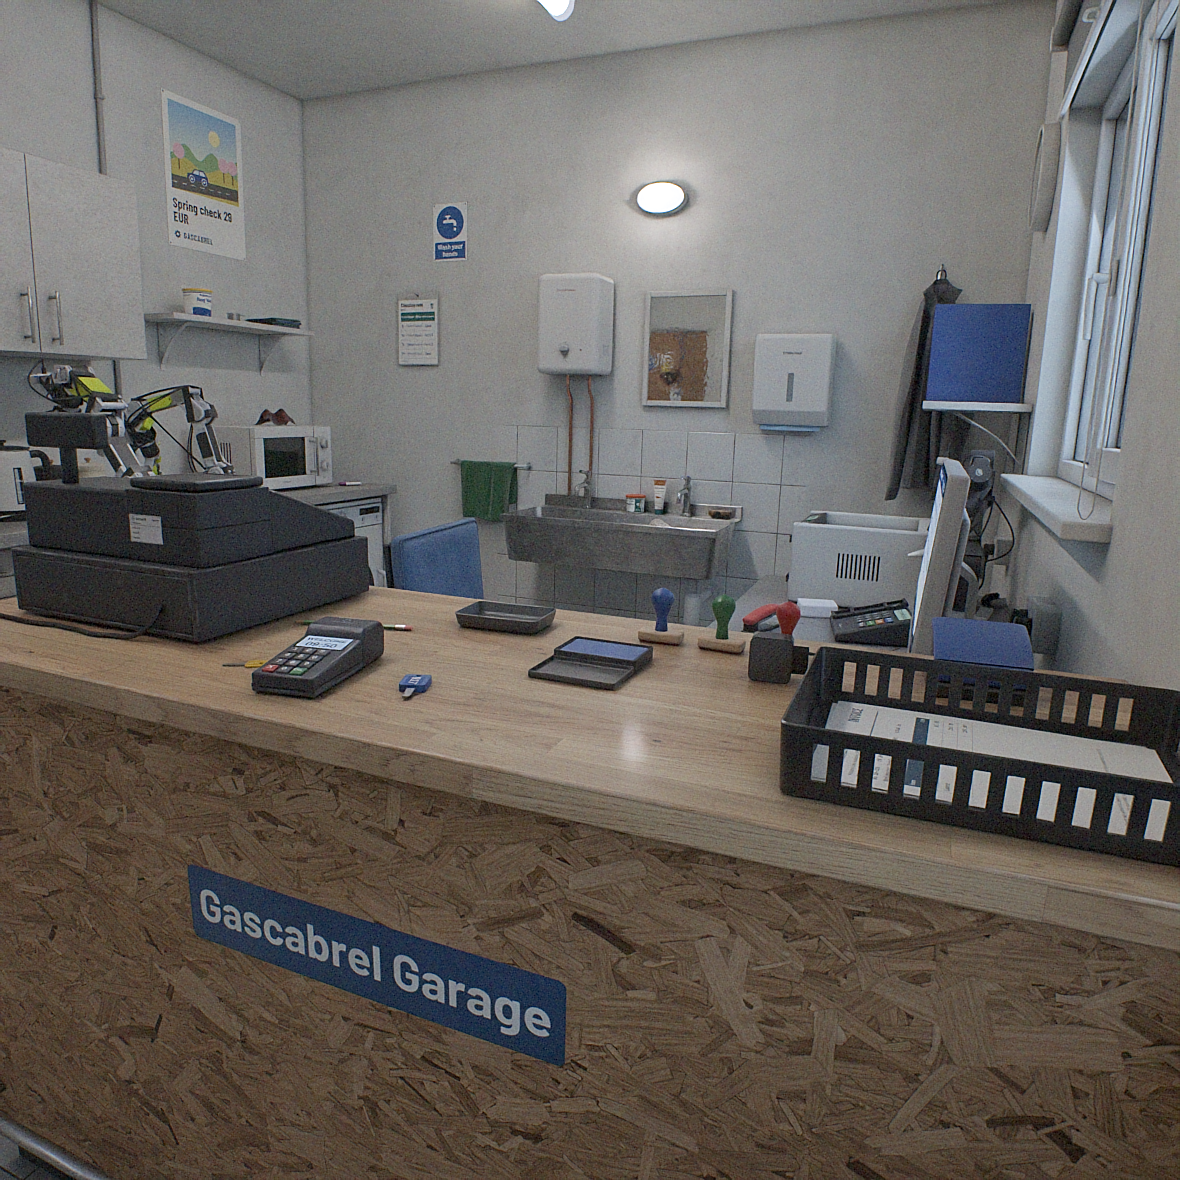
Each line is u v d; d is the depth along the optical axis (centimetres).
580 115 335.4
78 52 282.9
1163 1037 58.7
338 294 396.8
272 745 82.4
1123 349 160.7
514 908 79.5
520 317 362.6
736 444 336.7
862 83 293.7
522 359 366.0
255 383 379.5
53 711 102.1
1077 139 210.9
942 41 281.4
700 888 71.3
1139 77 154.4
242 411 374.2
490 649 108.0
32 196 246.7
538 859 77.3
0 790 110.2
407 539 191.5
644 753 76.2
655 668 101.8
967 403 238.8
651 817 67.3
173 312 308.7
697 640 114.9
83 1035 114.1
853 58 293.2
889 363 308.5
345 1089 94.3
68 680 93.4
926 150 290.1
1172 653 85.9
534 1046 81.8
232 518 109.7
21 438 281.9
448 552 209.1
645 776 71.4
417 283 379.1
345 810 85.7
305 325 405.3
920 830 62.9
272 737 82.2
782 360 310.8
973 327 261.9
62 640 106.4
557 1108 82.4
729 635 117.9
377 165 375.6
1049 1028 61.9
